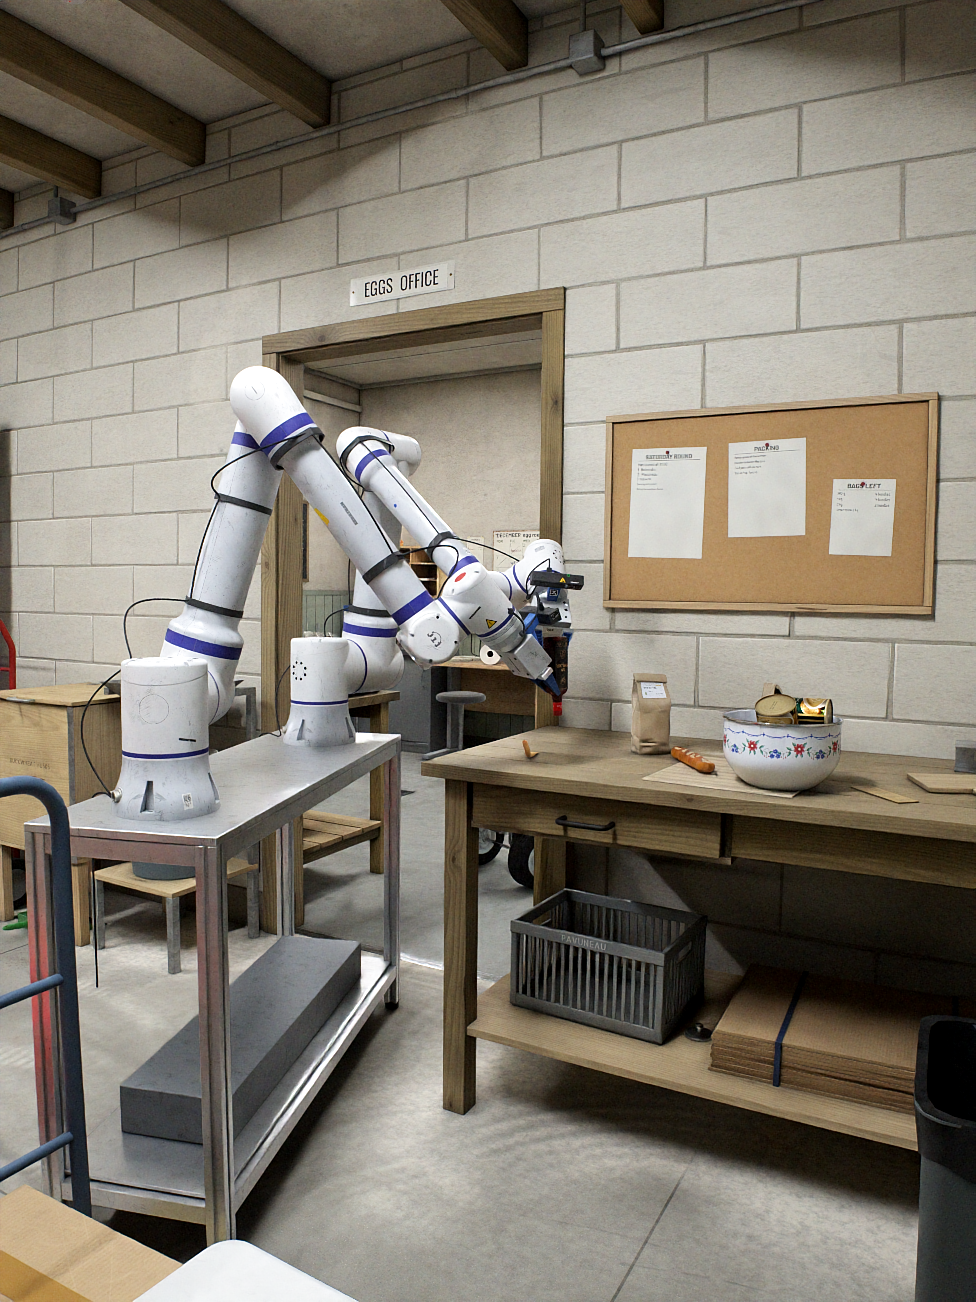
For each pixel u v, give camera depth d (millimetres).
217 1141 1572
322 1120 2112
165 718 1651
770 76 2327
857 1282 1589
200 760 1704
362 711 4046
